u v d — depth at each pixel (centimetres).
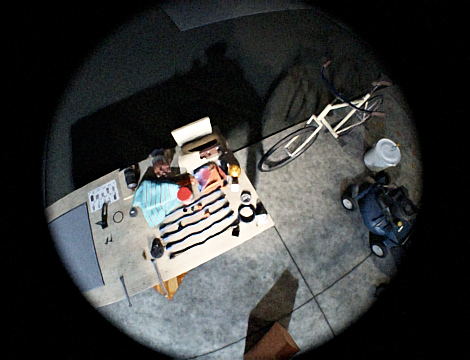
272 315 137.0
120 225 92.1
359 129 210.4
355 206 156.3
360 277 145.2
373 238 158.6
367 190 163.2
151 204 90.7
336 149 199.1
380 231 145.2
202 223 92.1
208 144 106.7
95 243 88.0
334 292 141.8
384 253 136.7
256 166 192.4
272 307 139.7
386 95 237.7
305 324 132.4
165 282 148.3
